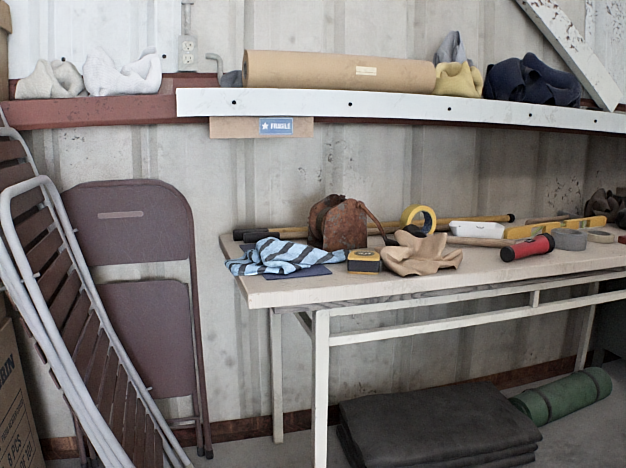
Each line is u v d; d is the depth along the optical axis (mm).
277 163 1567
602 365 2186
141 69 1274
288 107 1200
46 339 854
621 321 1990
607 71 1870
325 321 1069
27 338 1448
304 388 1785
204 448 1599
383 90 1312
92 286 1260
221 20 1406
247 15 1443
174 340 1514
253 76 1180
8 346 1156
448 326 1178
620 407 1812
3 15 1134
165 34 1363
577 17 1778
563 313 2100
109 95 1229
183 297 1510
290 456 1610
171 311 1503
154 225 1449
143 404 1378
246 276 1083
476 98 1379
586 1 1763
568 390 1770
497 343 2016
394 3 1547
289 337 1716
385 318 1813
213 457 1581
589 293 2009
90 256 1402
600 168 1979
